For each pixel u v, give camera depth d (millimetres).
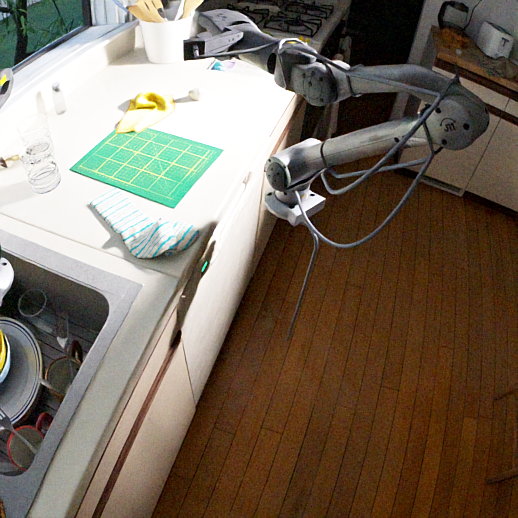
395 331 1705
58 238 709
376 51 3812
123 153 875
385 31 3635
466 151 2022
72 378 659
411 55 2216
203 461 1301
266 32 1373
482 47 1801
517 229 2234
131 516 827
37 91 892
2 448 606
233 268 1237
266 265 1868
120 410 551
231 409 1437
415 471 1314
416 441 1393
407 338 1687
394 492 1261
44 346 762
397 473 1310
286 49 521
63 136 914
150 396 737
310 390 1511
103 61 1151
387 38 3692
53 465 459
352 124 2716
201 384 1296
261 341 1627
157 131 937
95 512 574
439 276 1923
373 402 1494
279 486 1266
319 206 798
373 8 3624
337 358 1606
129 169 841
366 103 2955
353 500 1241
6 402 630
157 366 748
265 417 1429
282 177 700
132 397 649
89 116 976
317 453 1353
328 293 1802
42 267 662
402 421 1446
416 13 3338
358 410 1470
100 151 876
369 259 1947
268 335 1647
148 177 828
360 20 3973
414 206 2232
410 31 3528
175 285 671
